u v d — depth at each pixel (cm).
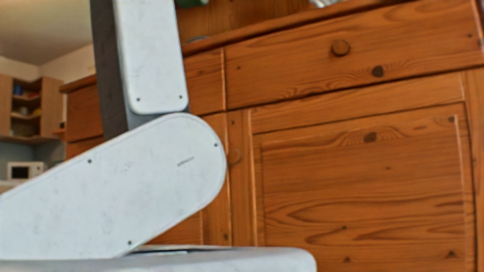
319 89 100.8
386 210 90.5
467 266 80.6
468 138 83.7
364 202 93.1
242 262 48.3
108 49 68.5
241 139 109.6
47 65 593.1
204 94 116.5
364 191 93.3
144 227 58.8
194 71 119.0
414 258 86.2
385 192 91.0
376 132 93.4
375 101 94.0
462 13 85.4
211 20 175.7
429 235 85.2
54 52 560.1
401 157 90.1
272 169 104.8
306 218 99.3
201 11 178.8
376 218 91.4
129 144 59.5
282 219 102.1
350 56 97.8
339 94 98.3
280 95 105.6
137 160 59.8
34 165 524.6
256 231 105.5
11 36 492.5
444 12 87.6
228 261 47.9
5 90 517.0
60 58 578.5
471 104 83.3
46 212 51.8
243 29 110.5
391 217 89.8
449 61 86.4
